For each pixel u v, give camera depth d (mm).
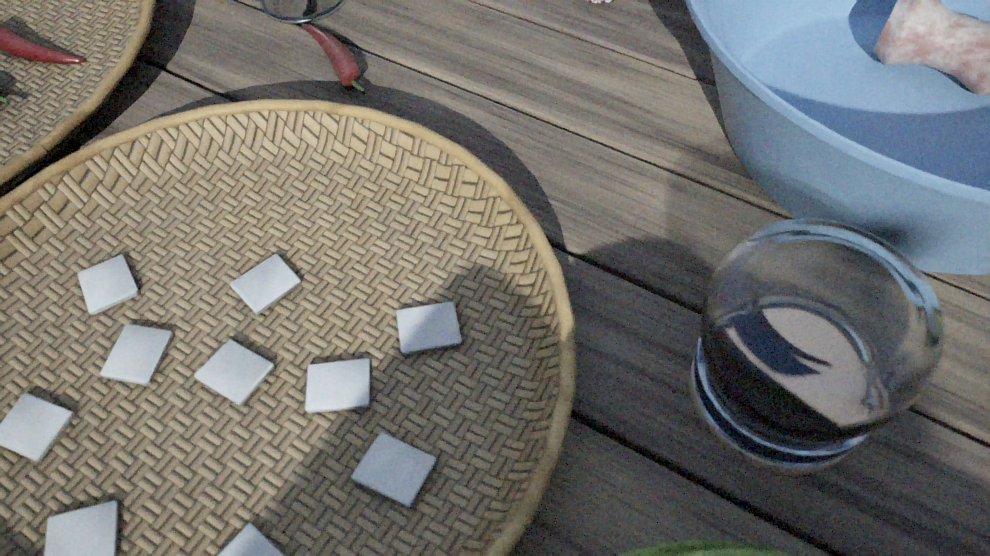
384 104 576
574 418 431
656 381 432
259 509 390
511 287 456
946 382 426
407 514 387
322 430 415
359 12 645
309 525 385
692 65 593
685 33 617
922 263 456
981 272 457
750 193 514
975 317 451
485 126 559
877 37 600
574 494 395
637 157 542
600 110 566
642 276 476
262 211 510
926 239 424
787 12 600
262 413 422
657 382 432
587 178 525
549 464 360
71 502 394
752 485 395
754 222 499
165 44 627
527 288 447
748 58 587
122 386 434
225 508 391
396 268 479
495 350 438
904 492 390
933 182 356
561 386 385
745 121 462
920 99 556
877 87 565
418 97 579
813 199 454
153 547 380
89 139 563
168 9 657
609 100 572
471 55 607
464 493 388
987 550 371
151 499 395
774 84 569
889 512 384
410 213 501
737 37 571
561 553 377
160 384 435
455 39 620
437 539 374
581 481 399
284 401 426
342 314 460
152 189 515
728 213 504
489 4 650
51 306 469
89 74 597
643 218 503
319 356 443
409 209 502
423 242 489
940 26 534
